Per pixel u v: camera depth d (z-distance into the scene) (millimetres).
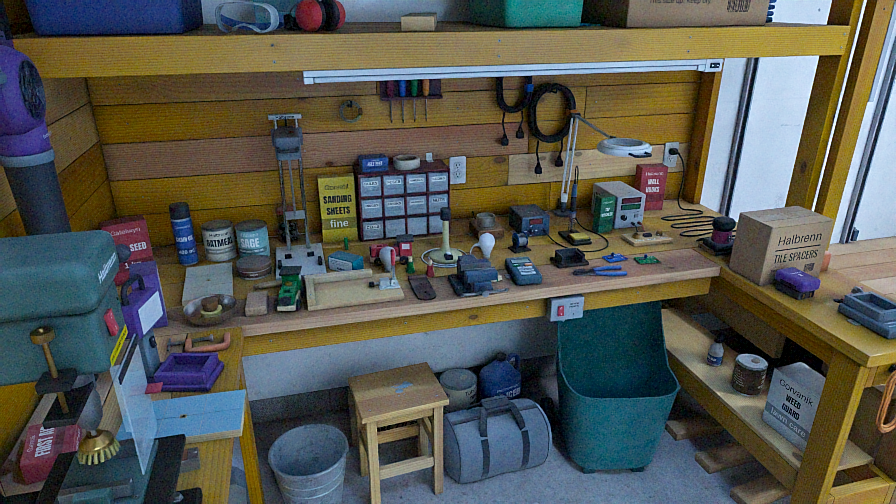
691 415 2793
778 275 1949
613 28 1770
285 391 2715
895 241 3256
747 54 1856
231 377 1518
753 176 2931
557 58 1704
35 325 789
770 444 2061
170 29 1496
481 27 1830
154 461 1012
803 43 1892
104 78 2047
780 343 2485
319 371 2721
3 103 1162
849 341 1676
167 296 1928
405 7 2227
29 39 1368
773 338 2497
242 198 2320
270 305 1872
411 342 2788
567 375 2628
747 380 2272
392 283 1952
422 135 2408
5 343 787
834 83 1994
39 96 1301
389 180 2285
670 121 2675
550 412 2614
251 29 1684
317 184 2375
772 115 2825
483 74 1671
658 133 2683
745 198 2970
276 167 2308
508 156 2539
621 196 2432
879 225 3275
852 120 2019
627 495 2346
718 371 2445
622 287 2063
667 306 2997
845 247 3179
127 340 1685
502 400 2409
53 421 809
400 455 2551
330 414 2801
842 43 1929
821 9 2678
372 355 2760
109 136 2119
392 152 2403
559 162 2546
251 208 2344
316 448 2363
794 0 2627
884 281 2801
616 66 1761
